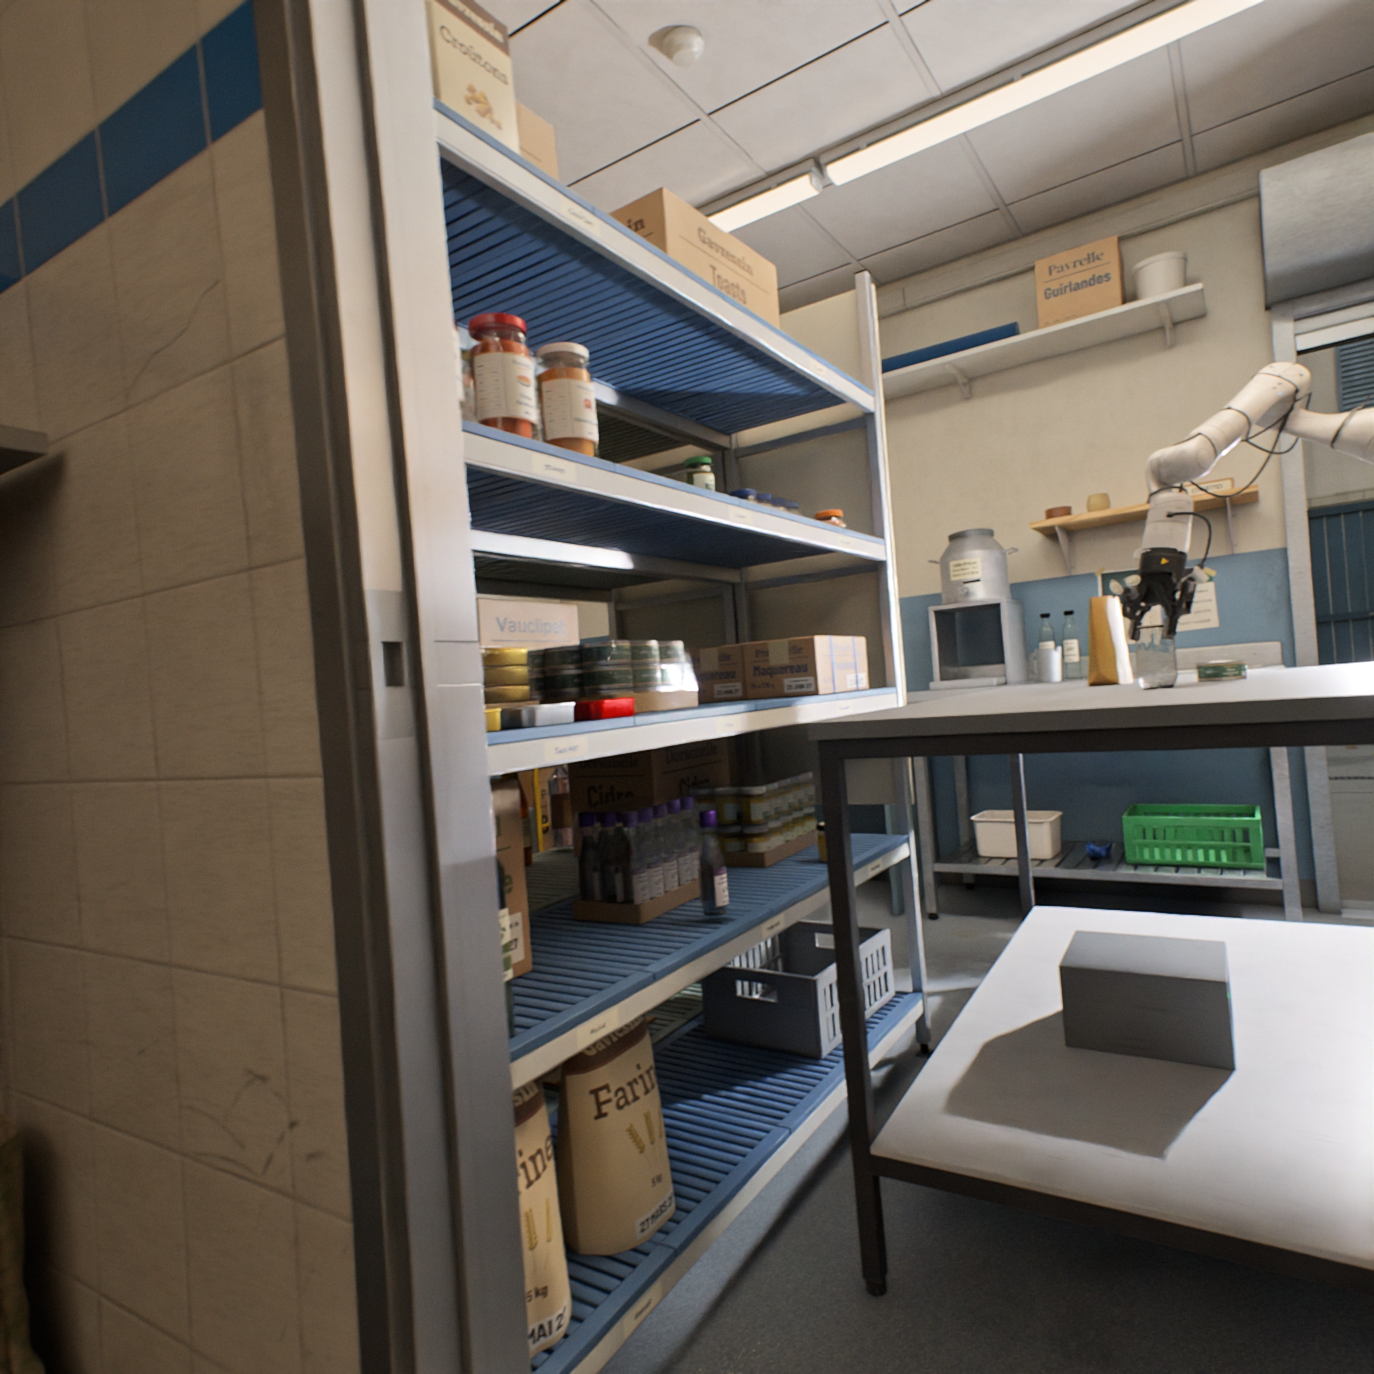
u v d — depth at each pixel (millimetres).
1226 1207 1170
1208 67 2730
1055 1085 1524
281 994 848
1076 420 3569
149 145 909
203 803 911
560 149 2832
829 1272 1437
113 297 963
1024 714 1220
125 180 937
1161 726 1146
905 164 3069
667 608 2611
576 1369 1087
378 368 783
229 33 826
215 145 847
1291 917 2768
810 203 3260
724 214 3167
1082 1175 1258
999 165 3128
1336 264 2890
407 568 792
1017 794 2628
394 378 791
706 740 2319
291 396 783
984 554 3481
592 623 4973
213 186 852
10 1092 1185
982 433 3768
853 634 2294
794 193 3040
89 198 979
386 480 781
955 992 2615
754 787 1963
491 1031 840
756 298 1888
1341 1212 1149
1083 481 3563
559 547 1798
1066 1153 1315
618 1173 1278
